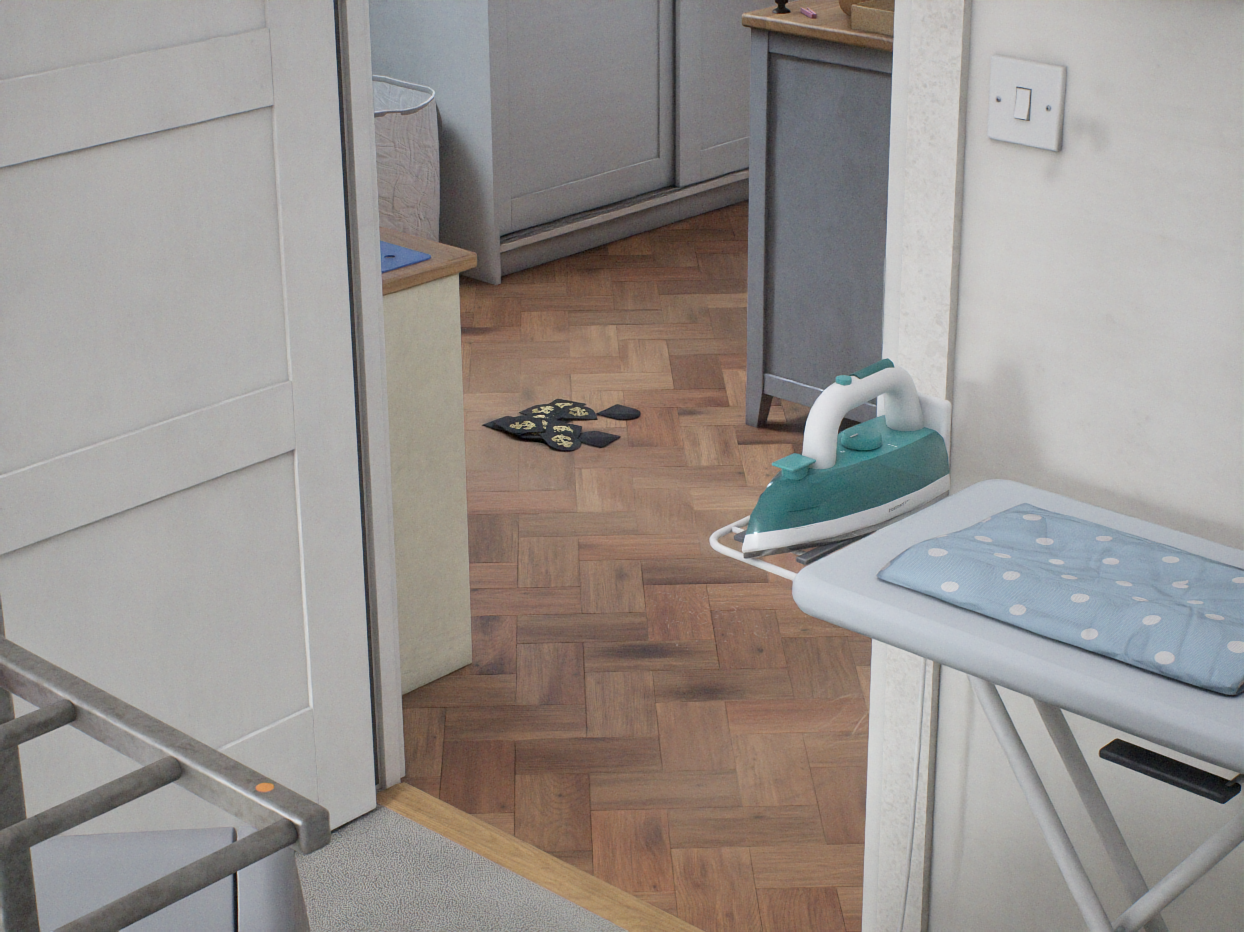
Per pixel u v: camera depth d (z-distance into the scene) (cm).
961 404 257.6
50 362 291.6
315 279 319.7
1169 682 202.1
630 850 345.0
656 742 375.1
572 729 379.4
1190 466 239.7
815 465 234.7
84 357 295.2
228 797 103.1
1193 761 249.7
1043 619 210.9
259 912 183.3
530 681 395.0
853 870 339.4
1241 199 227.2
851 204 469.7
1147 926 230.7
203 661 322.9
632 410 512.7
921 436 242.9
